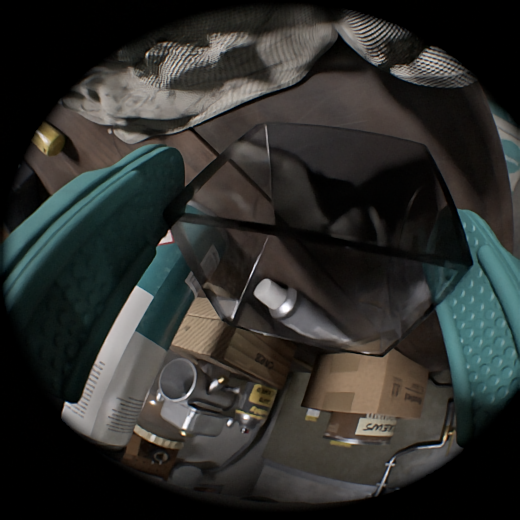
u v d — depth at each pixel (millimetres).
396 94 76
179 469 444
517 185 737
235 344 239
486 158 79
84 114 97
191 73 79
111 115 91
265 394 438
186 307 152
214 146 126
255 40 62
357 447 531
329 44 58
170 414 227
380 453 471
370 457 477
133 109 95
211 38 60
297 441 660
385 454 459
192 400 228
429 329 219
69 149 148
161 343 128
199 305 292
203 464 540
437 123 79
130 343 109
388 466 405
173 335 142
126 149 139
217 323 259
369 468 445
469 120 69
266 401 431
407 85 70
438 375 555
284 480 552
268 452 673
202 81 87
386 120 88
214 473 546
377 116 88
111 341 103
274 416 831
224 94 96
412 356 290
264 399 431
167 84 85
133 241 52
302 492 478
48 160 167
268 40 62
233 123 111
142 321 119
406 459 405
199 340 251
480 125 68
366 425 241
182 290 146
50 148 123
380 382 243
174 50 64
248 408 414
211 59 71
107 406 85
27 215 225
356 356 301
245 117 107
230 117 108
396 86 73
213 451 591
